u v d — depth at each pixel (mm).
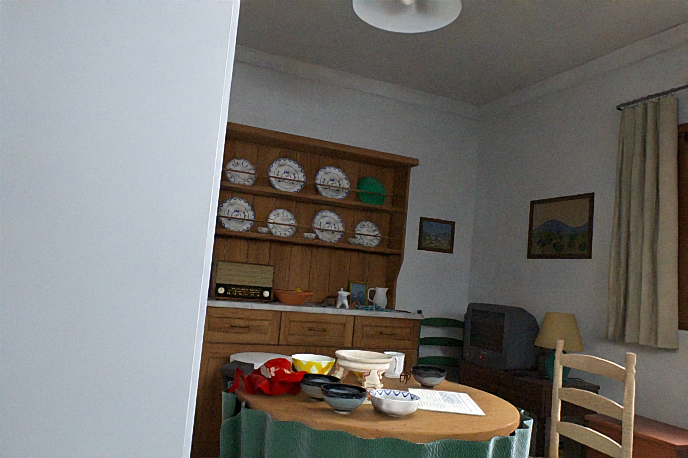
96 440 391
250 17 3073
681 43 2751
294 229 3557
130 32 414
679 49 2774
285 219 3567
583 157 3269
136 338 405
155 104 418
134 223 408
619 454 1933
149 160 415
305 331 3152
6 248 375
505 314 3116
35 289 380
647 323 2647
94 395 392
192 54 431
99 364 394
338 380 1639
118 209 404
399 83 3870
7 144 378
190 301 422
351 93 3831
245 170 3475
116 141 406
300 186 3576
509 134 3919
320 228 3477
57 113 391
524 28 2919
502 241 3852
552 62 3298
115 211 403
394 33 3107
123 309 402
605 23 2786
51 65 391
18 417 373
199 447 2885
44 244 384
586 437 2089
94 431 391
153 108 418
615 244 2842
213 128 435
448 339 3917
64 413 384
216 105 437
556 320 2929
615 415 1969
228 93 447
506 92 3857
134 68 413
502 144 3979
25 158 382
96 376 393
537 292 3484
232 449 1566
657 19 2701
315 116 3715
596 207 3137
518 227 3717
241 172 3291
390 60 3484
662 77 2844
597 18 2745
